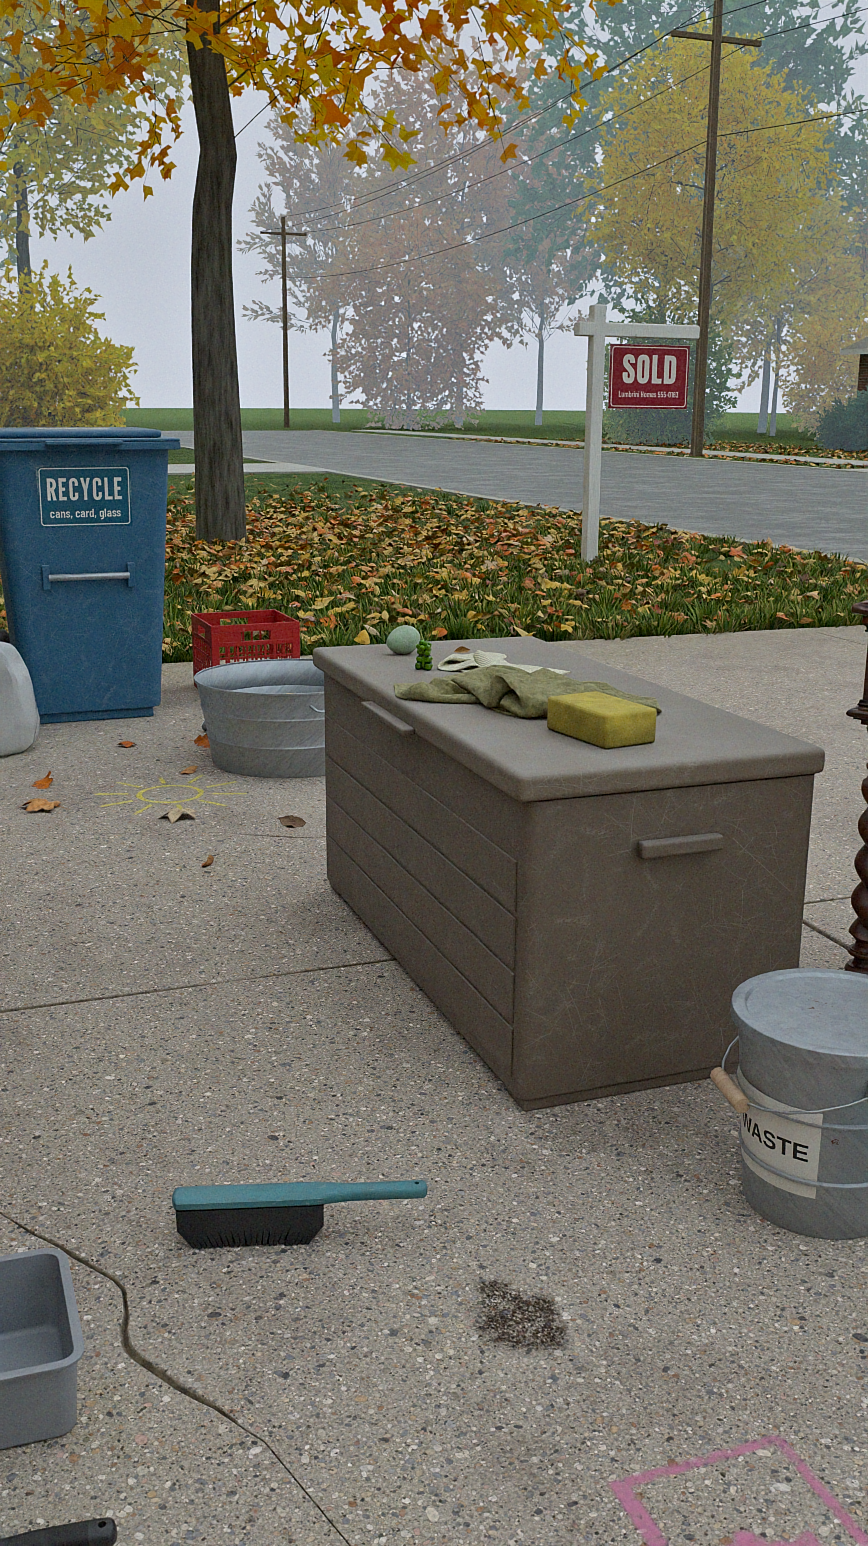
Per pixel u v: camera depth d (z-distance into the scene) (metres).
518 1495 1.365
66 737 4.465
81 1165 1.958
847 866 3.267
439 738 2.250
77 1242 1.777
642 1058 2.165
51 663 4.581
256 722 3.931
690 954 2.147
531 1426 1.460
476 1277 1.714
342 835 2.916
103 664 4.642
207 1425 1.457
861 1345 1.589
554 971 2.068
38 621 4.524
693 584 8.451
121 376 31.279
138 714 4.751
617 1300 1.670
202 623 5.049
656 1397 1.504
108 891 3.062
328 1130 2.061
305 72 10.958
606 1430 1.455
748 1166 1.857
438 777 2.330
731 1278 1.714
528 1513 1.342
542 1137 2.046
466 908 2.243
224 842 3.411
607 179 39.491
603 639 6.415
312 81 10.749
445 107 11.478
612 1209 1.862
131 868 3.215
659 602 7.145
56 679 4.603
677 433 40.400
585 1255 1.760
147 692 4.724
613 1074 2.153
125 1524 1.323
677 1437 1.445
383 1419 1.469
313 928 2.857
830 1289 1.692
